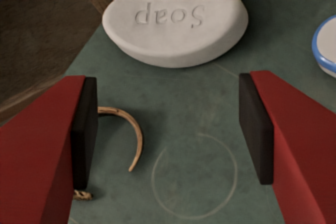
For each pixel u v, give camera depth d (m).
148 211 0.552
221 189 0.541
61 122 0.127
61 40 1.030
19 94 1.098
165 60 0.566
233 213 0.533
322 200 0.095
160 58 0.564
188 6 0.563
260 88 0.144
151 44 0.563
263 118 0.129
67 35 1.026
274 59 0.560
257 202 0.531
